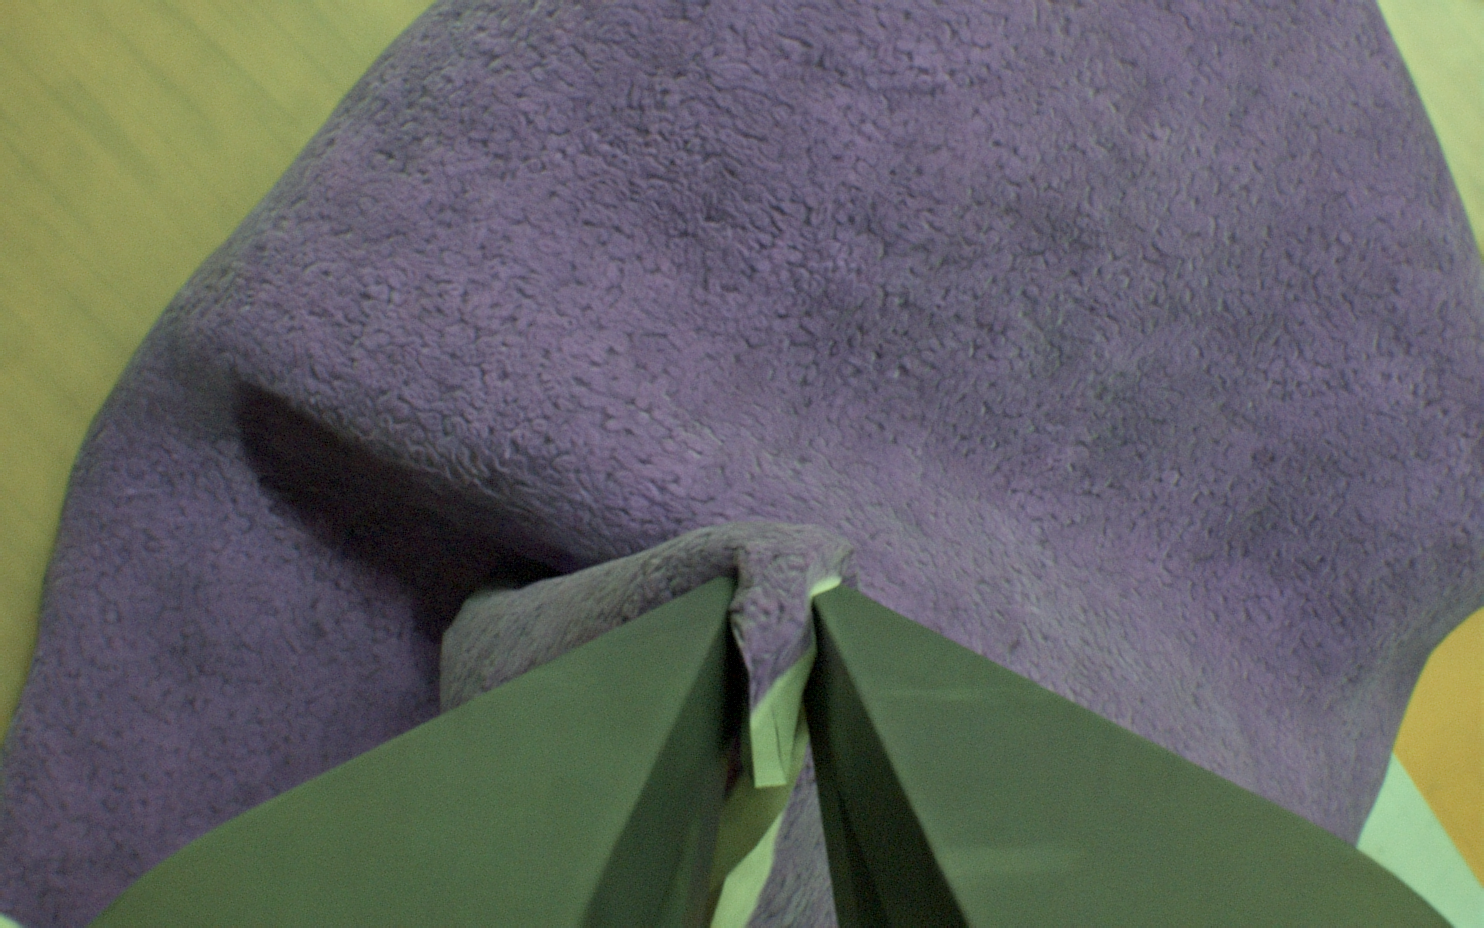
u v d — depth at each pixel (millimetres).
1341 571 235
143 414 212
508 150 195
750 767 134
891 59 192
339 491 219
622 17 194
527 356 192
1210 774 101
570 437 190
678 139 193
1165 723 215
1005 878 89
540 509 192
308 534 222
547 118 195
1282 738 236
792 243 194
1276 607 236
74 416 226
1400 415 229
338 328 196
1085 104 202
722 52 192
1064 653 208
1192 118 210
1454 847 803
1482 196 242
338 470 215
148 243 226
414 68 202
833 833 132
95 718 219
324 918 83
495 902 86
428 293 194
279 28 227
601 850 93
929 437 208
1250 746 231
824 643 132
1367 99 221
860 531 197
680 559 147
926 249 197
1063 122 201
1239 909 85
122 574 218
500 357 192
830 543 140
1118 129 205
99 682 218
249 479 218
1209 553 232
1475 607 252
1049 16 199
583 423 190
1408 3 240
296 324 198
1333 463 229
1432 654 903
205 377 206
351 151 201
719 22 192
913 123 193
